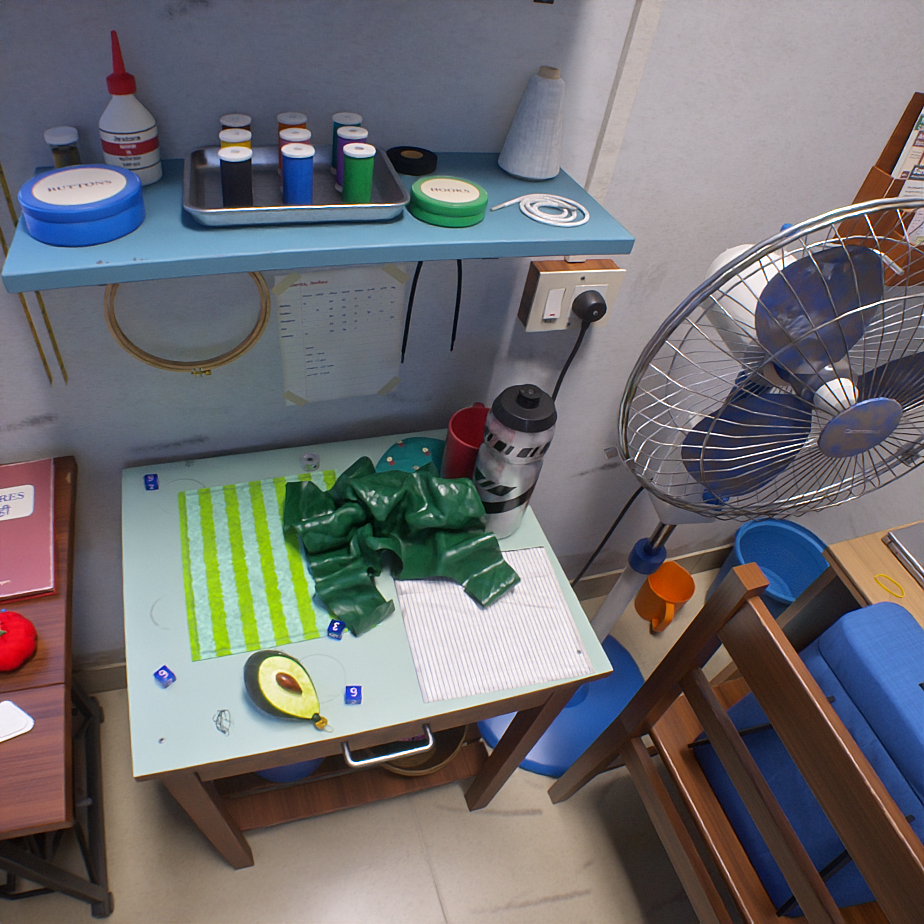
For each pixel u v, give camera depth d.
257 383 0.846
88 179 0.491
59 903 1.038
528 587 0.806
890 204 0.491
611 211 0.800
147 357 0.703
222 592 0.747
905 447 0.767
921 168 0.825
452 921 1.107
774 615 1.467
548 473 1.188
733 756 0.707
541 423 0.702
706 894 0.818
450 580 0.799
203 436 0.886
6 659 0.586
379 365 0.883
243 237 0.509
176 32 0.522
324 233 0.526
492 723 1.359
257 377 0.839
